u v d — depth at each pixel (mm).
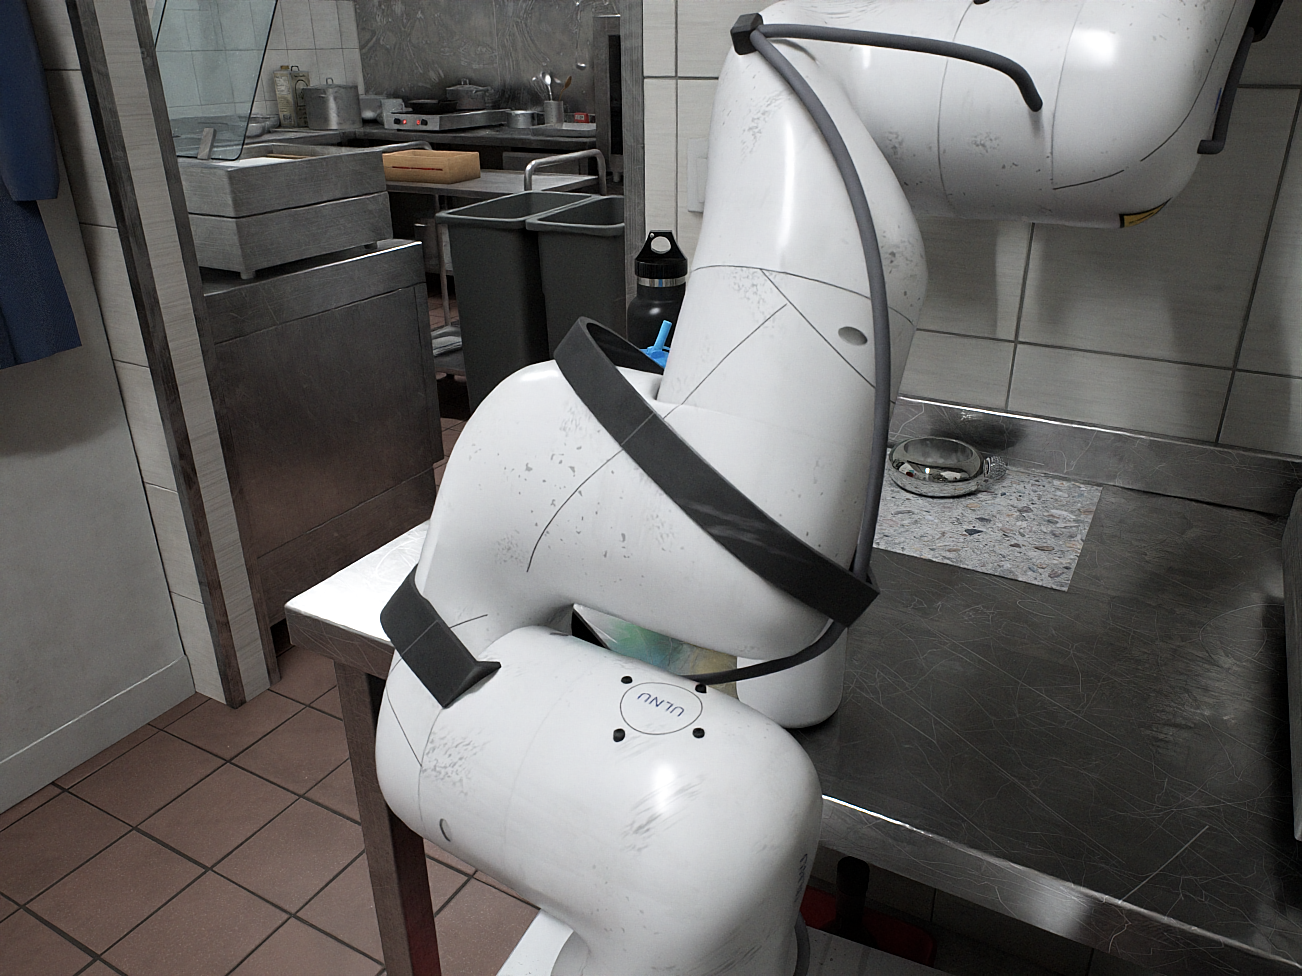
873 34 334
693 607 326
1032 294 1010
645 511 326
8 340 1560
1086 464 1024
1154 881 543
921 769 627
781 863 314
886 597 819
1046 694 697
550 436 351
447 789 350
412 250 2417
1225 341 940
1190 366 964
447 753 351
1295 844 567
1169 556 881
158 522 1986
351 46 5758
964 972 1274
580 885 320
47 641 1845
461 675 353
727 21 1061
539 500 348
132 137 1667
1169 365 972
